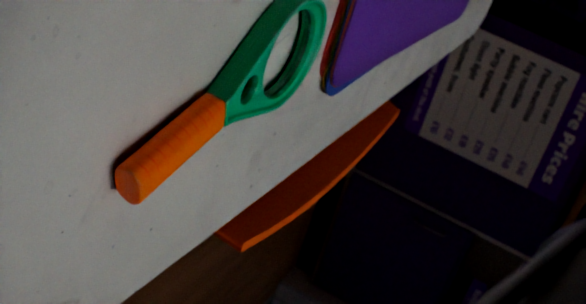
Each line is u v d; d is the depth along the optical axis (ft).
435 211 8.734
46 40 0.721
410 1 1.706
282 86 1.265
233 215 1.410
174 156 0.977
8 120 0.723
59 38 0.737
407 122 8.510
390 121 2.316
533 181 8.012
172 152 0.973
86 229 0.955
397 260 9.149
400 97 8.447
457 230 8.606
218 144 1.202
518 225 8.277
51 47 0.733
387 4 1.560
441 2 1.979
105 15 0.788
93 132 0.870
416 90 8.322
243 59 1.089
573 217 7.842
